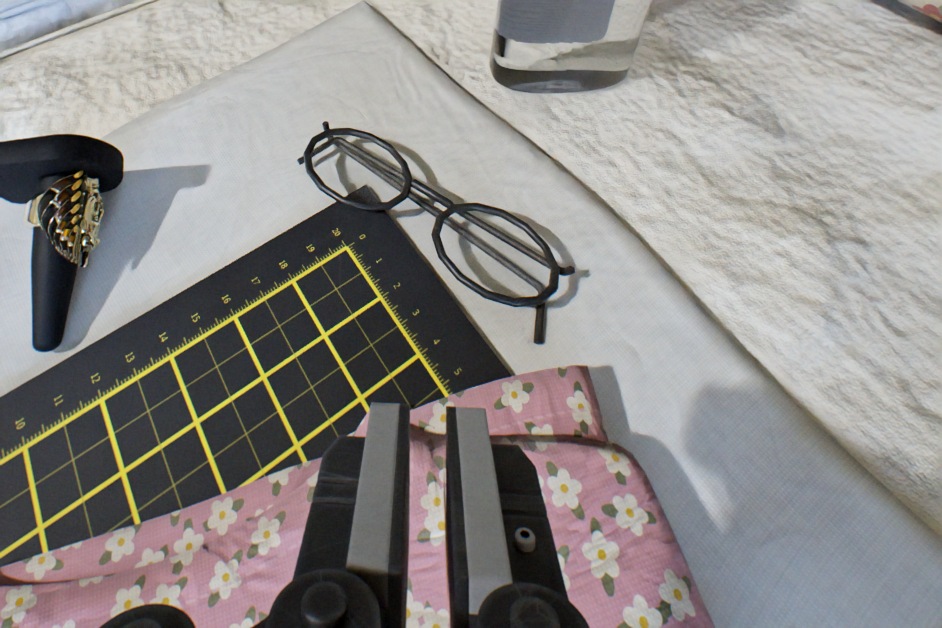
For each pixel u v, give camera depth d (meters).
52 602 0.174
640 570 0.167
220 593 0.176
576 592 0.164
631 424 0.217
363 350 0.234
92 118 0.333
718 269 0.264
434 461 0.192
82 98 0.344
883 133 0.316
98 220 0.258
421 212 0.281
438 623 0.164
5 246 0.271
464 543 0.079
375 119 0.322
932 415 0.221
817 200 0.288
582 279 0.256
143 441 0.213
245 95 0.336
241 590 0.176
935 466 0.210
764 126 0.322
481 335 0.240
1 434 0.216
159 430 0.216
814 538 0.192
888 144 0.311
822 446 0.210
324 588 0.070
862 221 0.279
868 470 0.209
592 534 0.172
